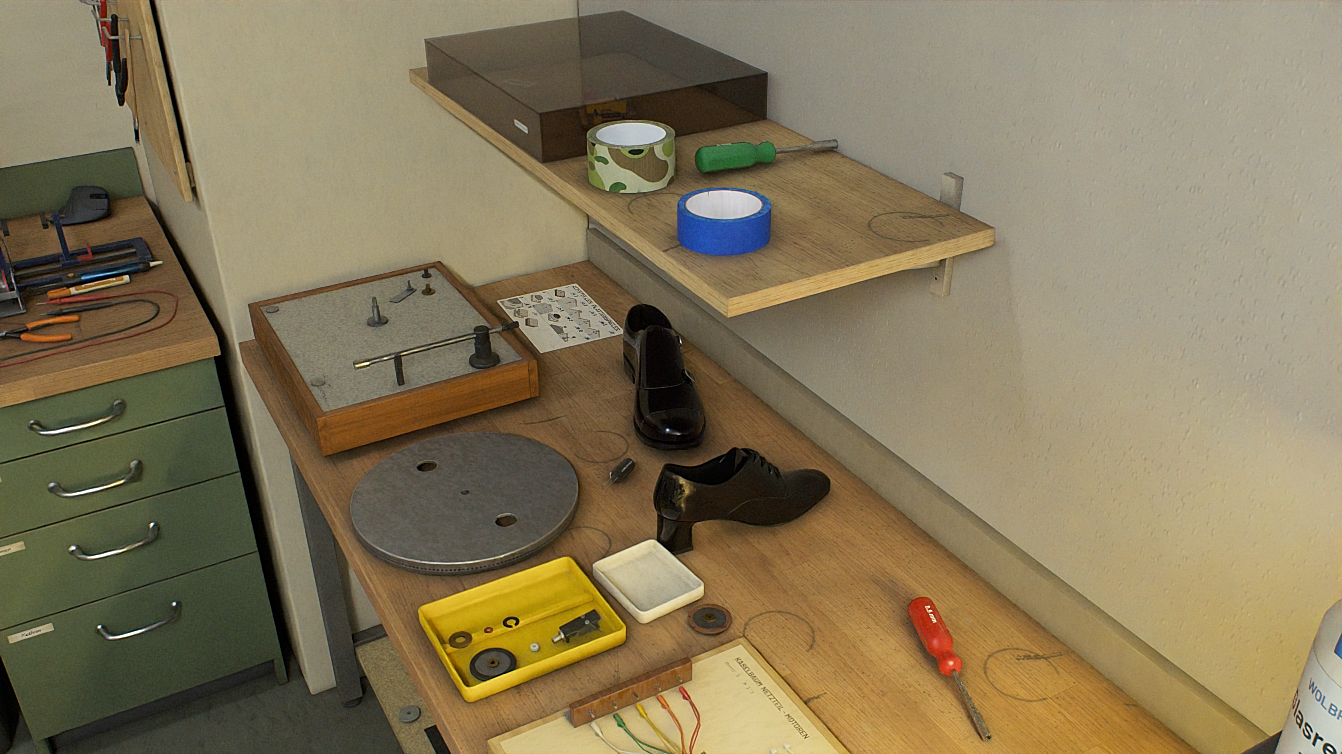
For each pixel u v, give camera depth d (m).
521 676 1.275
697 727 1.188
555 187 1.416
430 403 1.682
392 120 1.945
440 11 1.905
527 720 1.237
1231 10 0.969
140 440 2.024
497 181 2.083
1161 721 1.221
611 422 1.730
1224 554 1.118
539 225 2.162
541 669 1.285
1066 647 1.317
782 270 1.172
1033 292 1.249
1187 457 1.127
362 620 2.358
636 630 1.352
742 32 1.603
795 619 1.363
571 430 1.714
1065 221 1.185
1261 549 1.080
